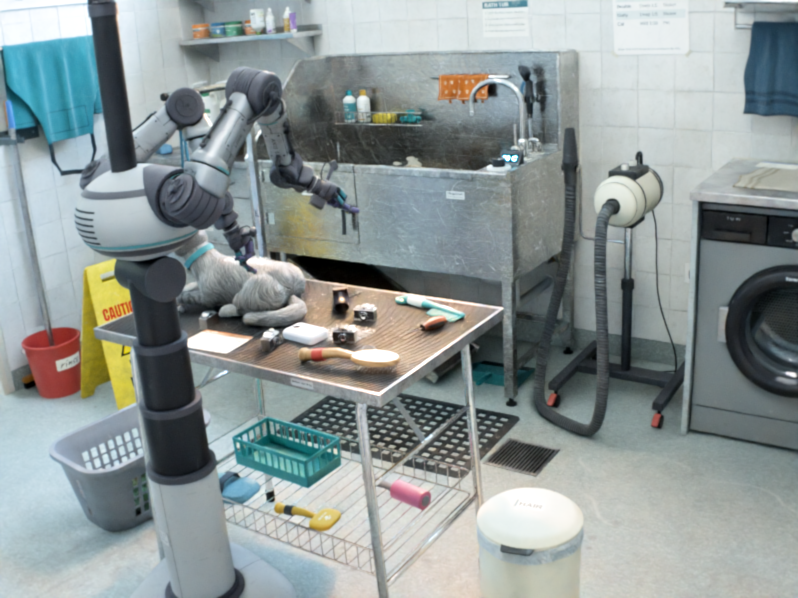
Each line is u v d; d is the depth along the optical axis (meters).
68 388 3.716
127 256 1.625
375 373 1.838
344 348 1.980
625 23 3.285
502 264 3.167
